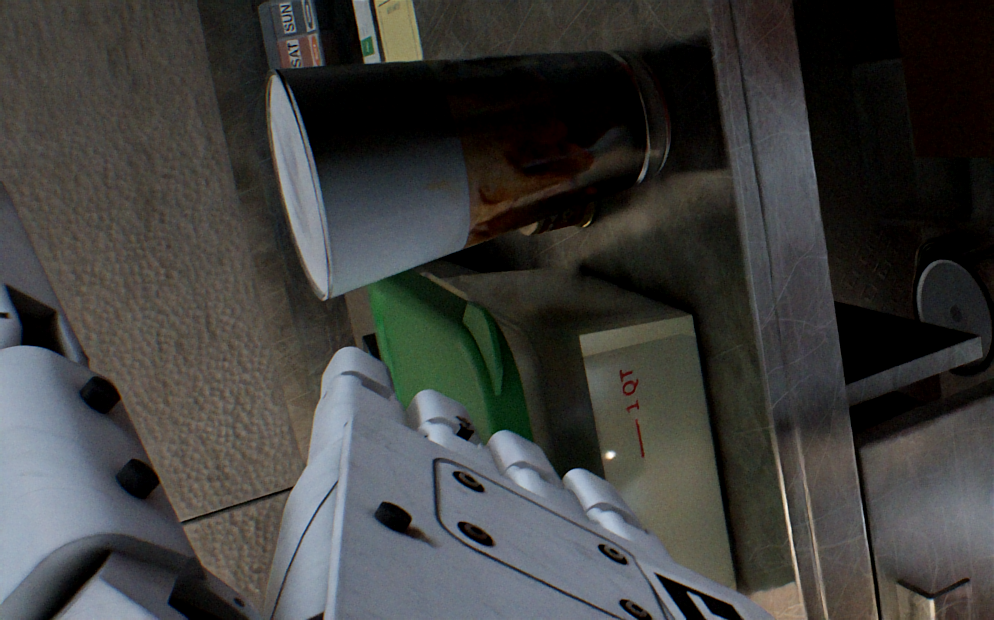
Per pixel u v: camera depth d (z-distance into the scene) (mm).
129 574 101
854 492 511
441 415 237
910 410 584
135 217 976
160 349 998
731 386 503
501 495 170
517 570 145
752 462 504
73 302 952
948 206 1367
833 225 1417
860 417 603
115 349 976
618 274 576
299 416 1045
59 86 930
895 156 1461
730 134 458
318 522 142
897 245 1477
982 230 1328
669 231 517
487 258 749
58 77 929
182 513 1020
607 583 162
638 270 555
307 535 140
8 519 101
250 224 1007
